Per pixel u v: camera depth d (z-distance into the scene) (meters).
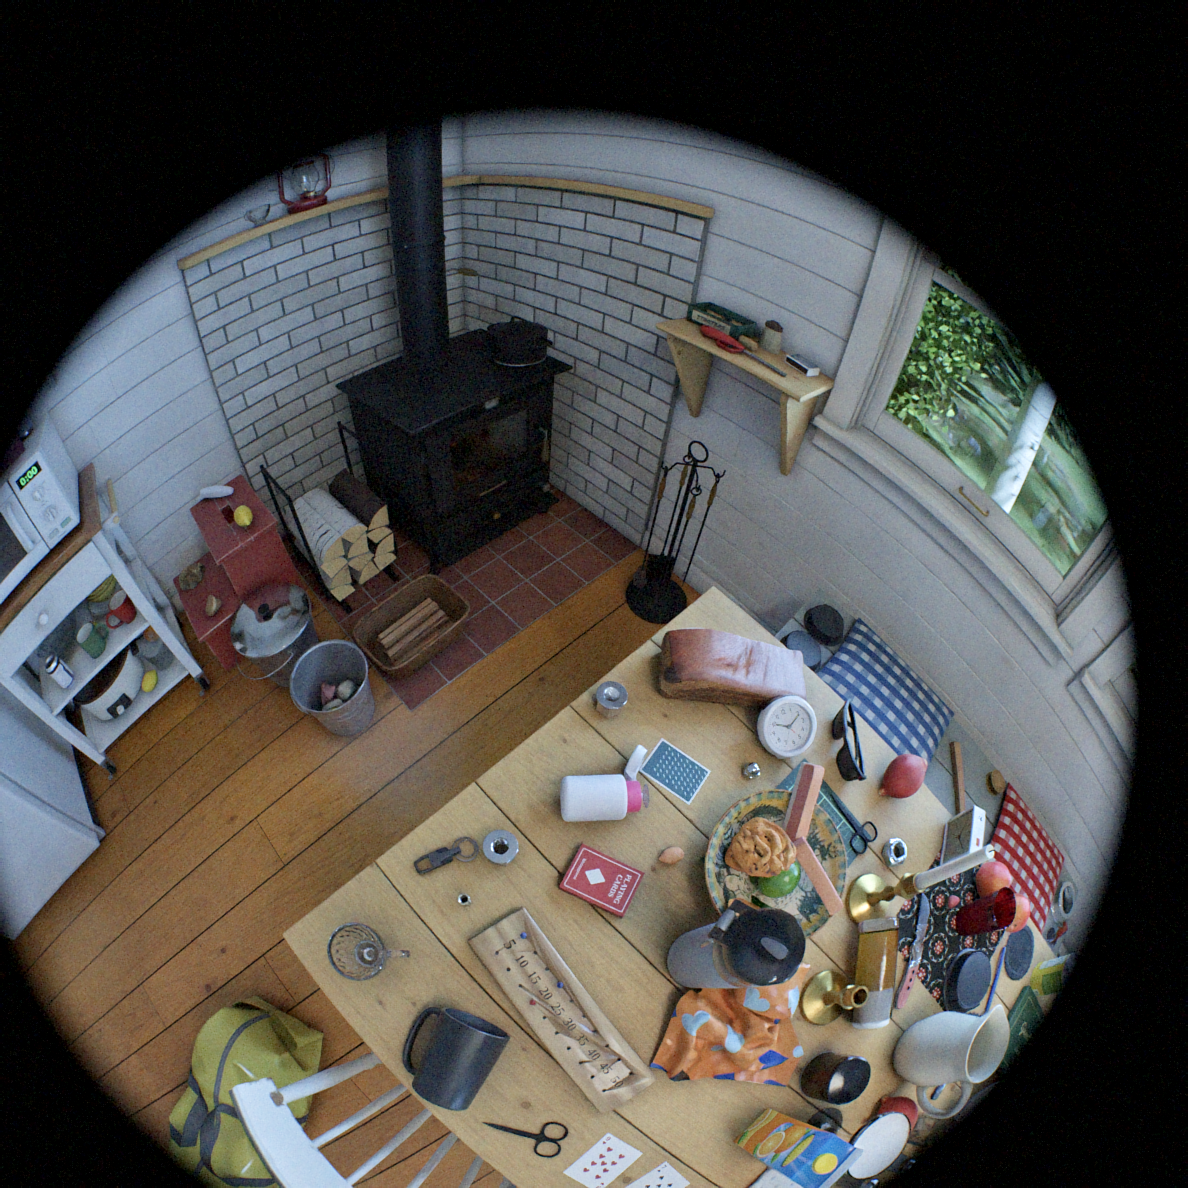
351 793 1.520
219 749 1.560
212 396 1.320
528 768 0.771
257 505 1.457
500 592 1.871
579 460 1.923
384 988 0.615
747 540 1.586
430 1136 1.050
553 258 1.275
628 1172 0.490
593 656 1.765
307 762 1.558
